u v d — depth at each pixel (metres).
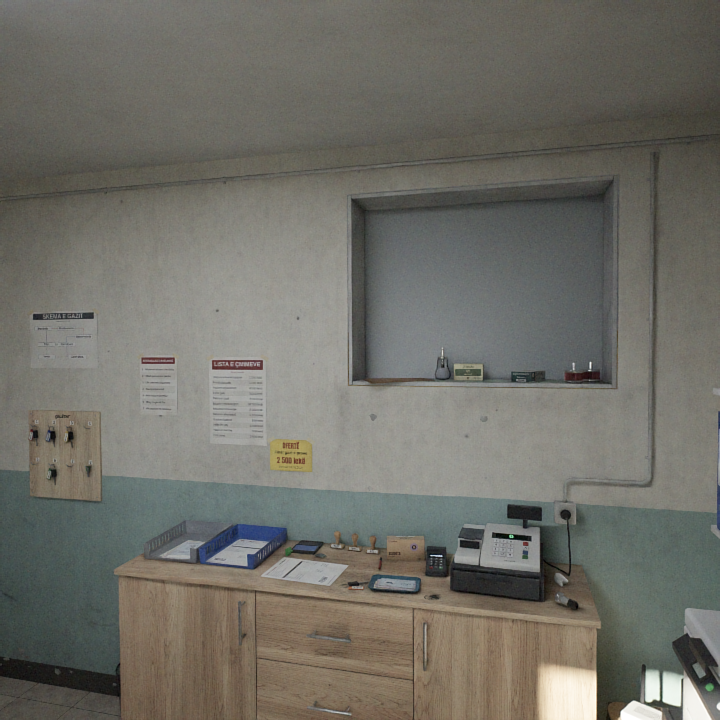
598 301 2.531
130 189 2.794
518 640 1.925
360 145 2.506
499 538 2.191
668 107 2.121
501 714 1.947
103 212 2.855
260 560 2.353
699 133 2.177
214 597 2.211
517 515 2.274
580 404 2.314
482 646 1.956
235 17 1.525
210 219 2.707
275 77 1.867
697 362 2.202
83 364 2.907
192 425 2.764
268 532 2.642
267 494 2.675
